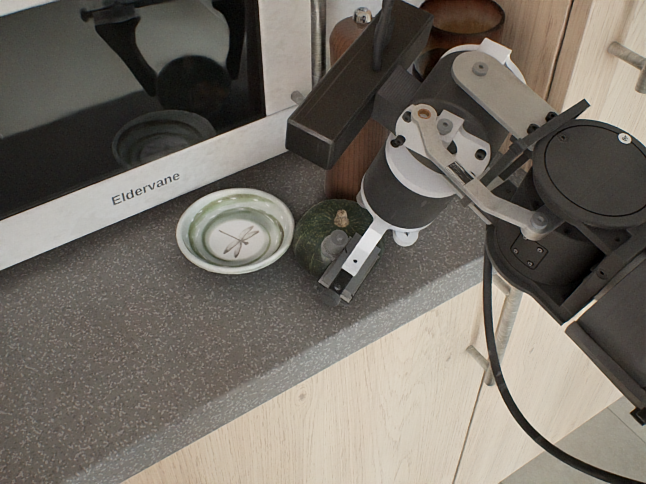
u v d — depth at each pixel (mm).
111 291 578
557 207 336
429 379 801
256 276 587
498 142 389
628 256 327
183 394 512
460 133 381
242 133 628
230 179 670
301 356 535
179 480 631
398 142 409
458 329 762
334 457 788
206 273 590
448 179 426
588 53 573
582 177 343
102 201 588
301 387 649
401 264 594
